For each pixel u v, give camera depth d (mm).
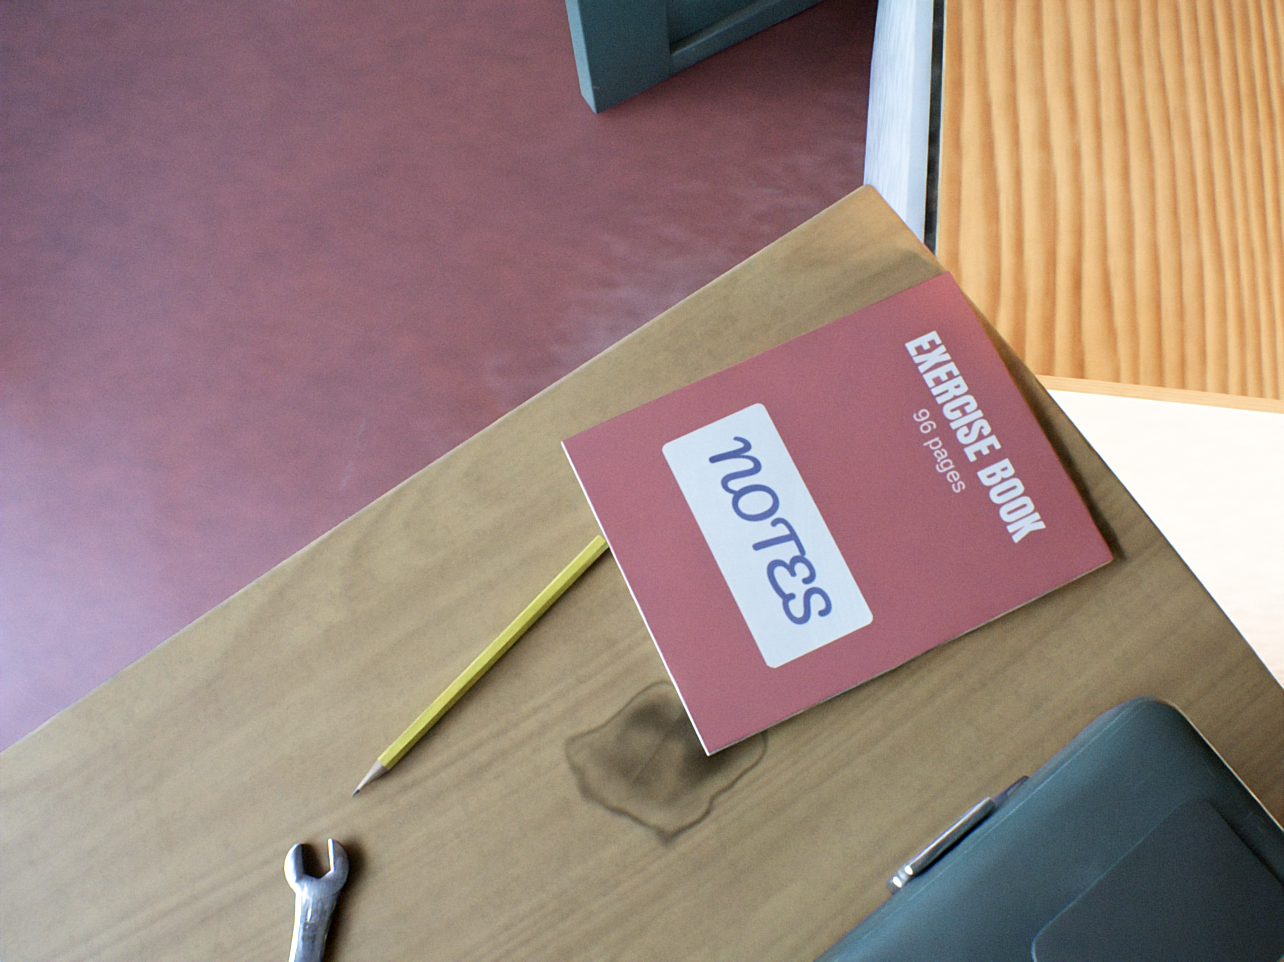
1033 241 867
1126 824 469
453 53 1865
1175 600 674
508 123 1825
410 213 1791
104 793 671
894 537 686
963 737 660
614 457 706
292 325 1751
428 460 1685
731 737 660
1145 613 673
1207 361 836
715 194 1776
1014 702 663
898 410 706
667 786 660
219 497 1684
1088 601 677
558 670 680
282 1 1912
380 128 1834
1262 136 884
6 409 1738
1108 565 682
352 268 1771
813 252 742
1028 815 475
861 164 1780
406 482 714
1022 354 844
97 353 1755
